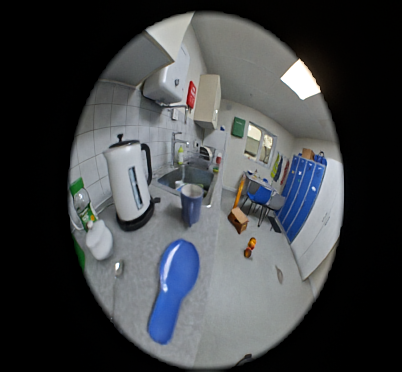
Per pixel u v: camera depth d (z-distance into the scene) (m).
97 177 0.128
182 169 0.812
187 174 0.845
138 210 0.188
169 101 0.387
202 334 0.242
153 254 0.154
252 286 0.641
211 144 1.714
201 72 0.722
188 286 0.119
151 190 0.366
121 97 0.127
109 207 0.179
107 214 0.153
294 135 1.323
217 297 0.576
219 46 0.332
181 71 0.265
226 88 1.293
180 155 0.781
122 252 0.111
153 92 0.244
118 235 0.135
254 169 2.343
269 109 1.253
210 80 0.746
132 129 0.281
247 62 0.446
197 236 0.236
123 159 0.122
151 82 0.197
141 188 0.196
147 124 0.378
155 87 0.217
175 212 0.295
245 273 0.802
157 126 0.475
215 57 0.537
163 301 0.078
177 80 0.270
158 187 0.400
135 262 0.115
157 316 0.051
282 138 1.634
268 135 1.866
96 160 0.109
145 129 0.378
